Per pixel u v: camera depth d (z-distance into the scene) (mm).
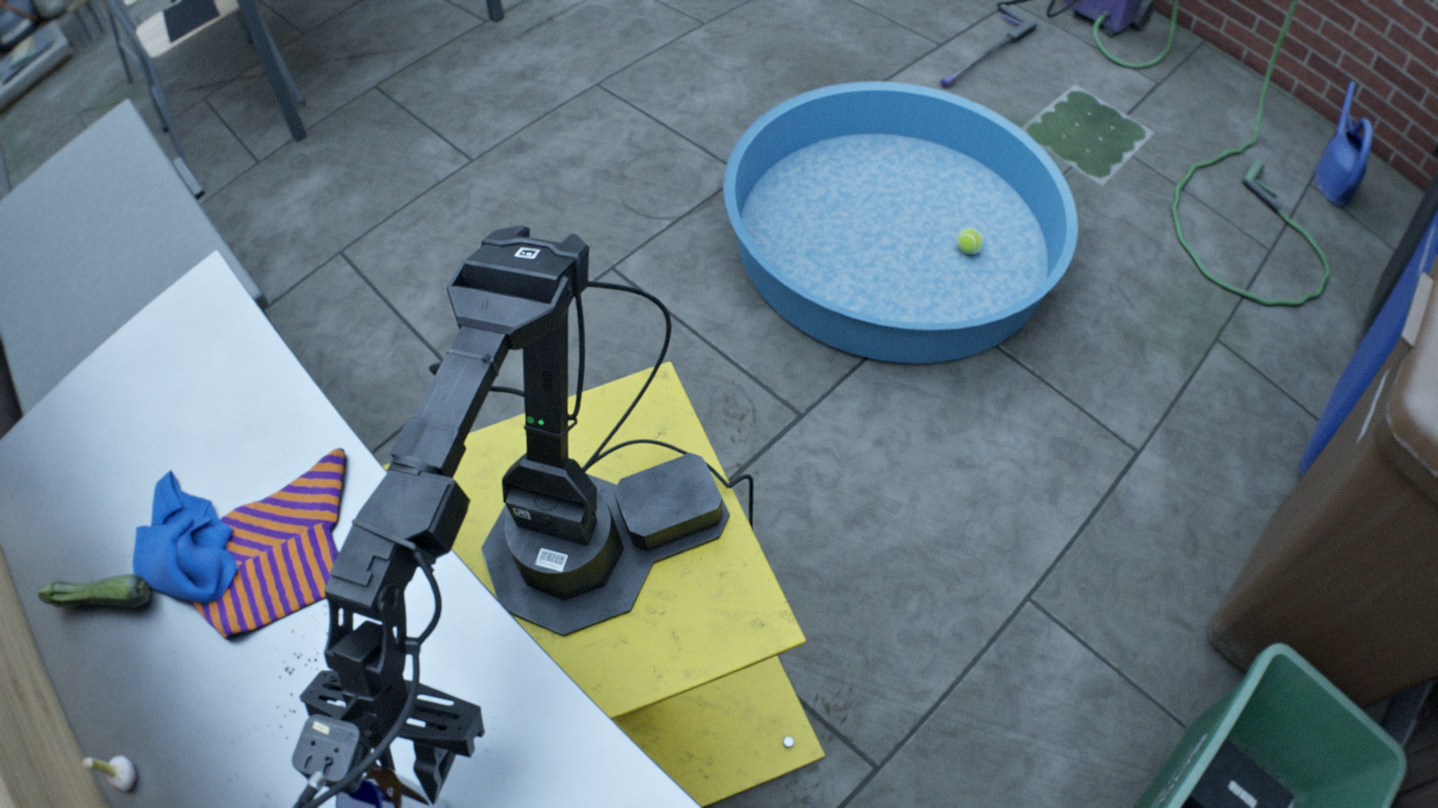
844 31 2676
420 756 629
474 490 1125
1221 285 2095
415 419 666
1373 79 2279
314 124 2519
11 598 797
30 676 723
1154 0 2801
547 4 2810
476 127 2452
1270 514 1755
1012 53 2631
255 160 2445
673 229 2205
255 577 843
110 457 929
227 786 726
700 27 2696
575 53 2635
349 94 2588
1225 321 2046
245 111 2593
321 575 847
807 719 1556
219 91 2682
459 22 2778
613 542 1023
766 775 1501
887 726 1557
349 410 1939
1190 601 1658
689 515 1044
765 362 1986
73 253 1461
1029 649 1625
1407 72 2146
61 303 1388
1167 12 2794
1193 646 1606
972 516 1780
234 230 2277
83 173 1605
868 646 1641
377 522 608
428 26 2779
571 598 1038
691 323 2046
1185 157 2380
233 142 2505
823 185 2274
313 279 2159
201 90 2699
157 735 748
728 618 1032
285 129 2514
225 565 844
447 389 681
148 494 901
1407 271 1514
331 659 594
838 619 1672
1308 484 1418
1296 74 2529
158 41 2128
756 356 1995
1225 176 2342
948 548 1744
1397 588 1068
